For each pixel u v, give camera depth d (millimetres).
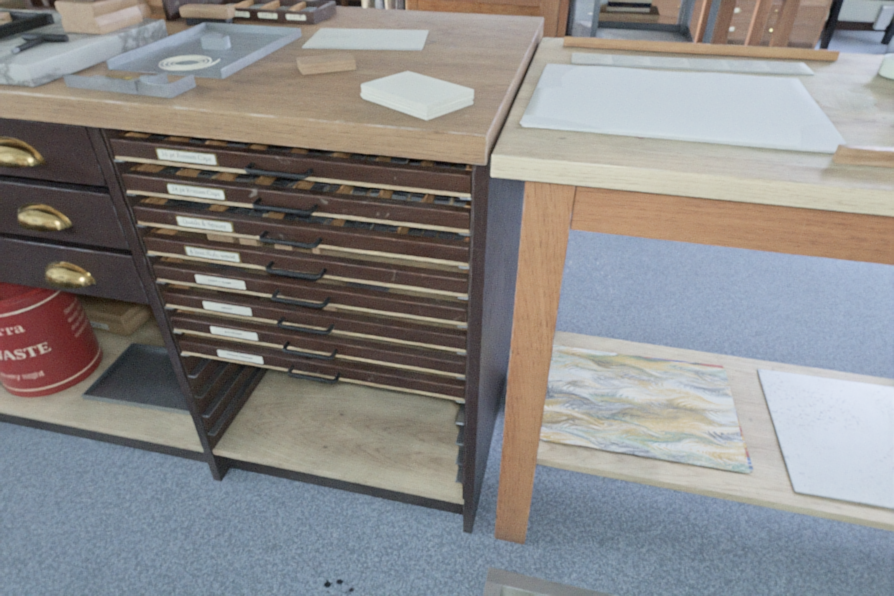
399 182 826
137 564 1208
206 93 843
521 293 880
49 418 1384
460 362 997
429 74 925
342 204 868
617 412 1271
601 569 1202
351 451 1303
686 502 1329
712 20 2199
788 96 889
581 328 1824
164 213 954
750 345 1763
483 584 1176
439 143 741
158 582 1178
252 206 907
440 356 1009
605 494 1344
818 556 1228
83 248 1038
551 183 770
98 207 970
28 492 1345
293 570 1198
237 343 1121
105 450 1440
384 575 1190
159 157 892
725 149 738
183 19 1232
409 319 1043
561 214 792
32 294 1309
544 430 1230
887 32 4617
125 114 821
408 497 1307
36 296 1318
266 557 1220
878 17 4942
